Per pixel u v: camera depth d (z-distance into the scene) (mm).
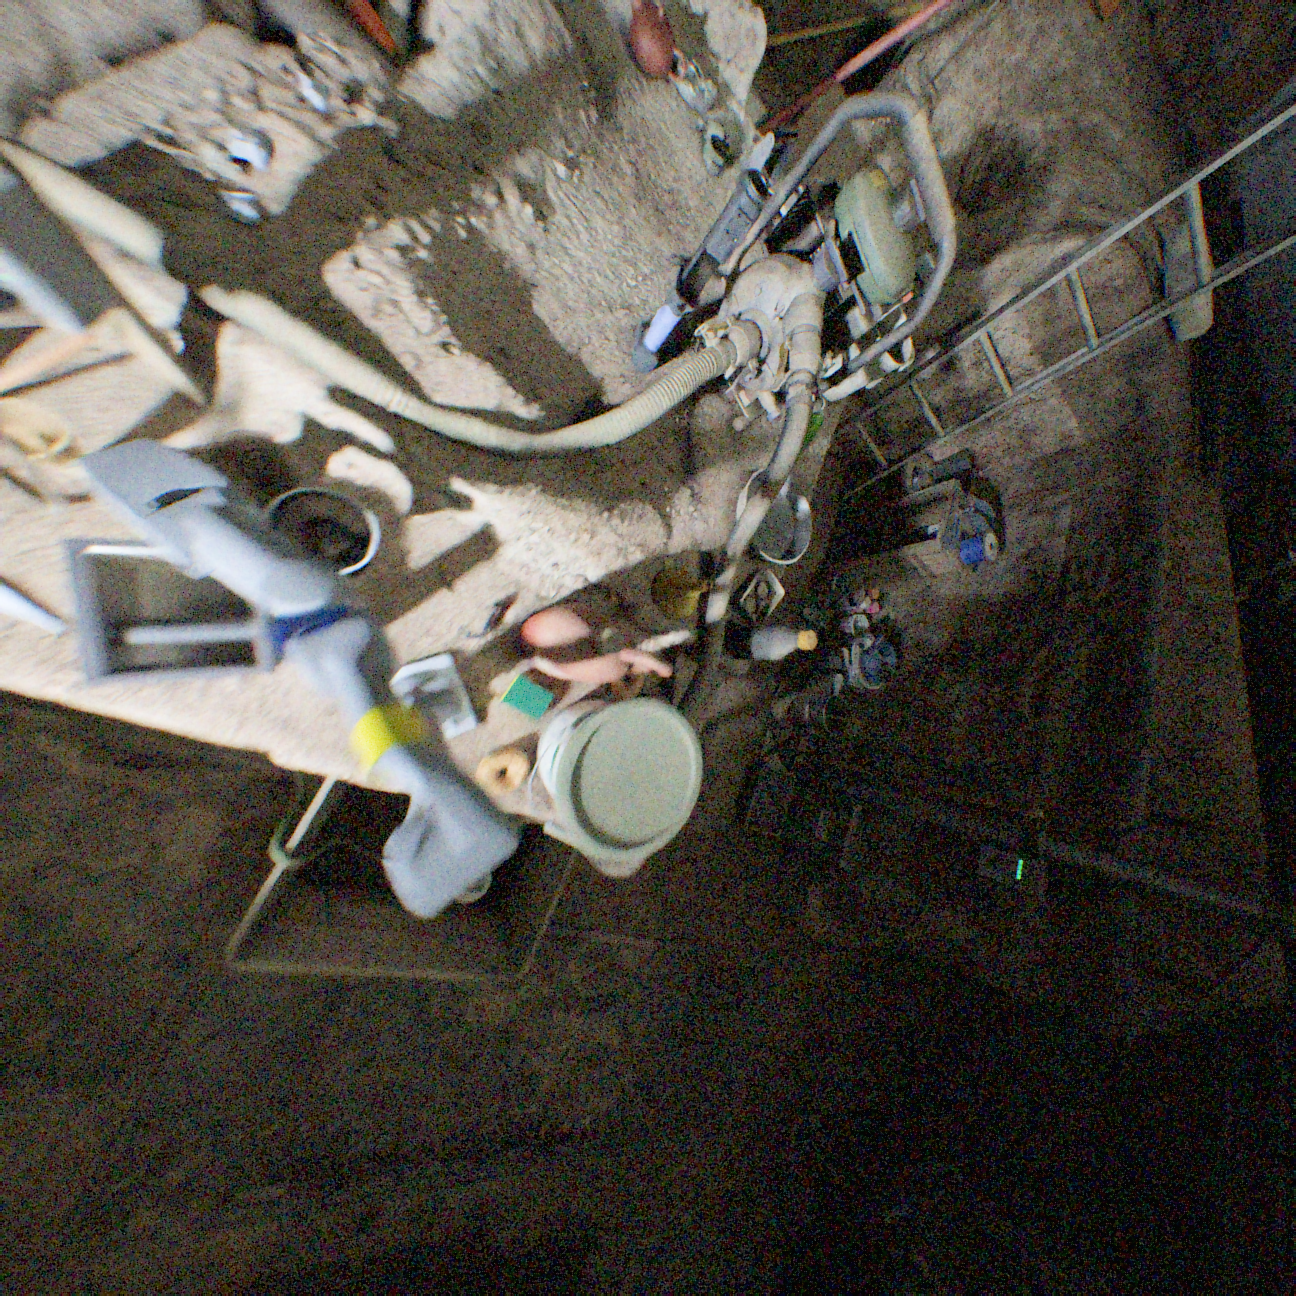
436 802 284
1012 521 2281
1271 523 1707
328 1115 1260
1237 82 2318
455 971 1111
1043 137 1902
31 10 699
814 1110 2468
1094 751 1620
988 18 1869
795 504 1033
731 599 941
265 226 508
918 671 2288
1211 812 1416
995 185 1937
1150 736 1531
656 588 815
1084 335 1744
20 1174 964
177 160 480
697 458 894
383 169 556
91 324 368
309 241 519
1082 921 1455
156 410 532
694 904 2018
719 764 2114
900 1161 2975
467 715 710
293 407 568
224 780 1149
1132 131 1951
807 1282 2425
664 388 660
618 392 793
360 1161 1301
